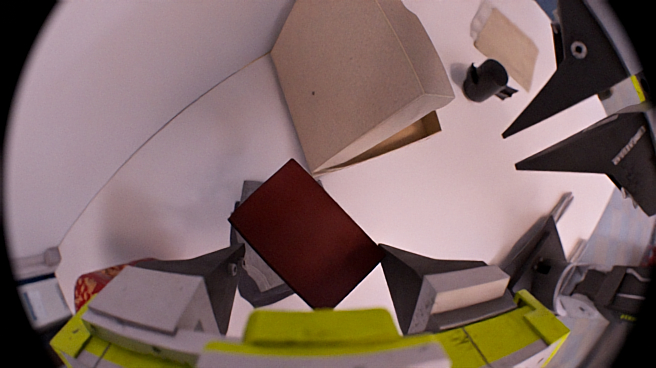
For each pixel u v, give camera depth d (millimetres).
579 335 1131
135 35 177
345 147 230
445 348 60
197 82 329
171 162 356
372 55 167
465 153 371
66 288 322
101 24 131
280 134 364
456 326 69
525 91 387
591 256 1187
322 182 360
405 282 100
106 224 342
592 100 401
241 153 360
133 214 346
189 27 225
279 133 364
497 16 386
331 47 206
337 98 220
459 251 358
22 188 162
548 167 71
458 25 393
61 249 330
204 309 72
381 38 154
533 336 55
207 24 240
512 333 60
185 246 346
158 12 174
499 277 78
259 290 325
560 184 375
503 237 362
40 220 233
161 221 348
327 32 205
